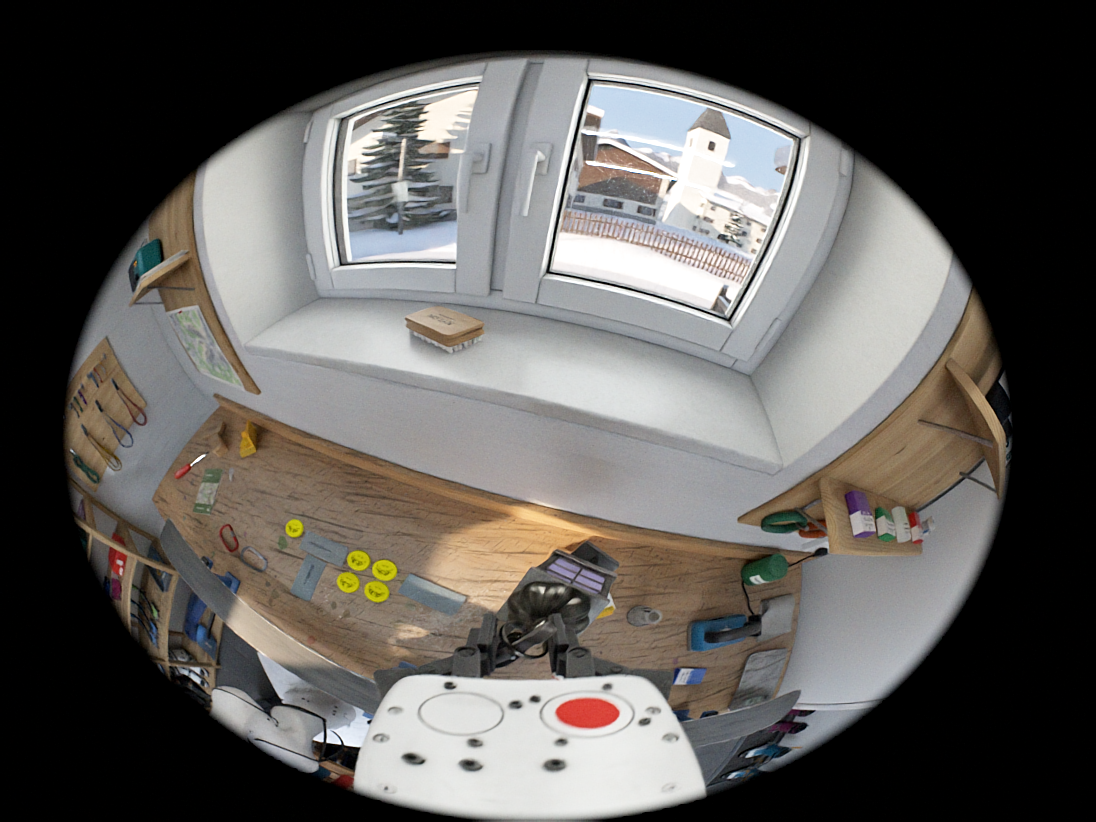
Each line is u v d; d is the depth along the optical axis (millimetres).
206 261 189
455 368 375
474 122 154
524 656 118
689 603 530
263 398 578
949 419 103
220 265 225
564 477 487
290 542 511
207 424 678
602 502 535
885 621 172
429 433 477
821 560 550
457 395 382
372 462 629
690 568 595
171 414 666
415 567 542
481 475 564
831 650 271
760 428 371
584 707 54
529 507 606
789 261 249
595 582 217
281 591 418
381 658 376
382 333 427
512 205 305
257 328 415
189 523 426
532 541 620
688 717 269
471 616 485
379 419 483
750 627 384
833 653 255
